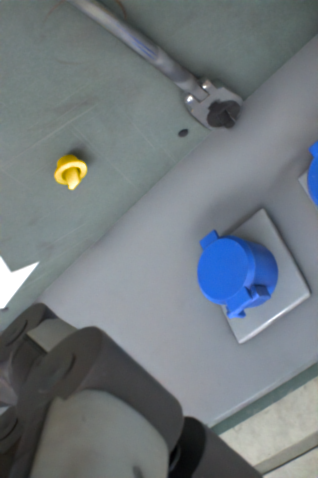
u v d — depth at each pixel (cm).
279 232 48.7
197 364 52.3
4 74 40.9
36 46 39.9
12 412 18.2
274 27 46.5
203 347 52.2
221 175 53.9
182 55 45.9
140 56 42.7
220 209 53.4
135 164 55.6
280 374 46.5
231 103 50.5
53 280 67.9
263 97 51.9
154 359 55.8
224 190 53.4
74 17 39.0
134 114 49.8
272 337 47.6
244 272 44.5
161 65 43.7
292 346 46.2
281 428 47.6
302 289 45.6
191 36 44.4
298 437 46.3
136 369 10.4
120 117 49.5
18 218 55.8
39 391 10.3
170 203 57.6
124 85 46.5
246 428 49.9
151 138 53.3
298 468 45.7
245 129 52.8
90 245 64.6
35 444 8.6
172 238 56.7
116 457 8.4
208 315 52.4
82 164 50.5
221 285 45.7
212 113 50.8
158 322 56.2
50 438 8.6
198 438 11.1
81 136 49.7
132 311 58.8
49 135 48.1
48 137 48.3
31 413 9.8
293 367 45.8
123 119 49.8
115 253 61.7
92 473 7.8
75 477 7.7
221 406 49.8
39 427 9.0
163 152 55.7
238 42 46.7
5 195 52.3
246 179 51.9
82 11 37.1
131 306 59.0
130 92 47.4
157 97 49.0
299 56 49.8
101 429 8.6
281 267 47.2
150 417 10.1
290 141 49.3
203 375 51.7
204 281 46.9
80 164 50.4
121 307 59.9
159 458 9.3
